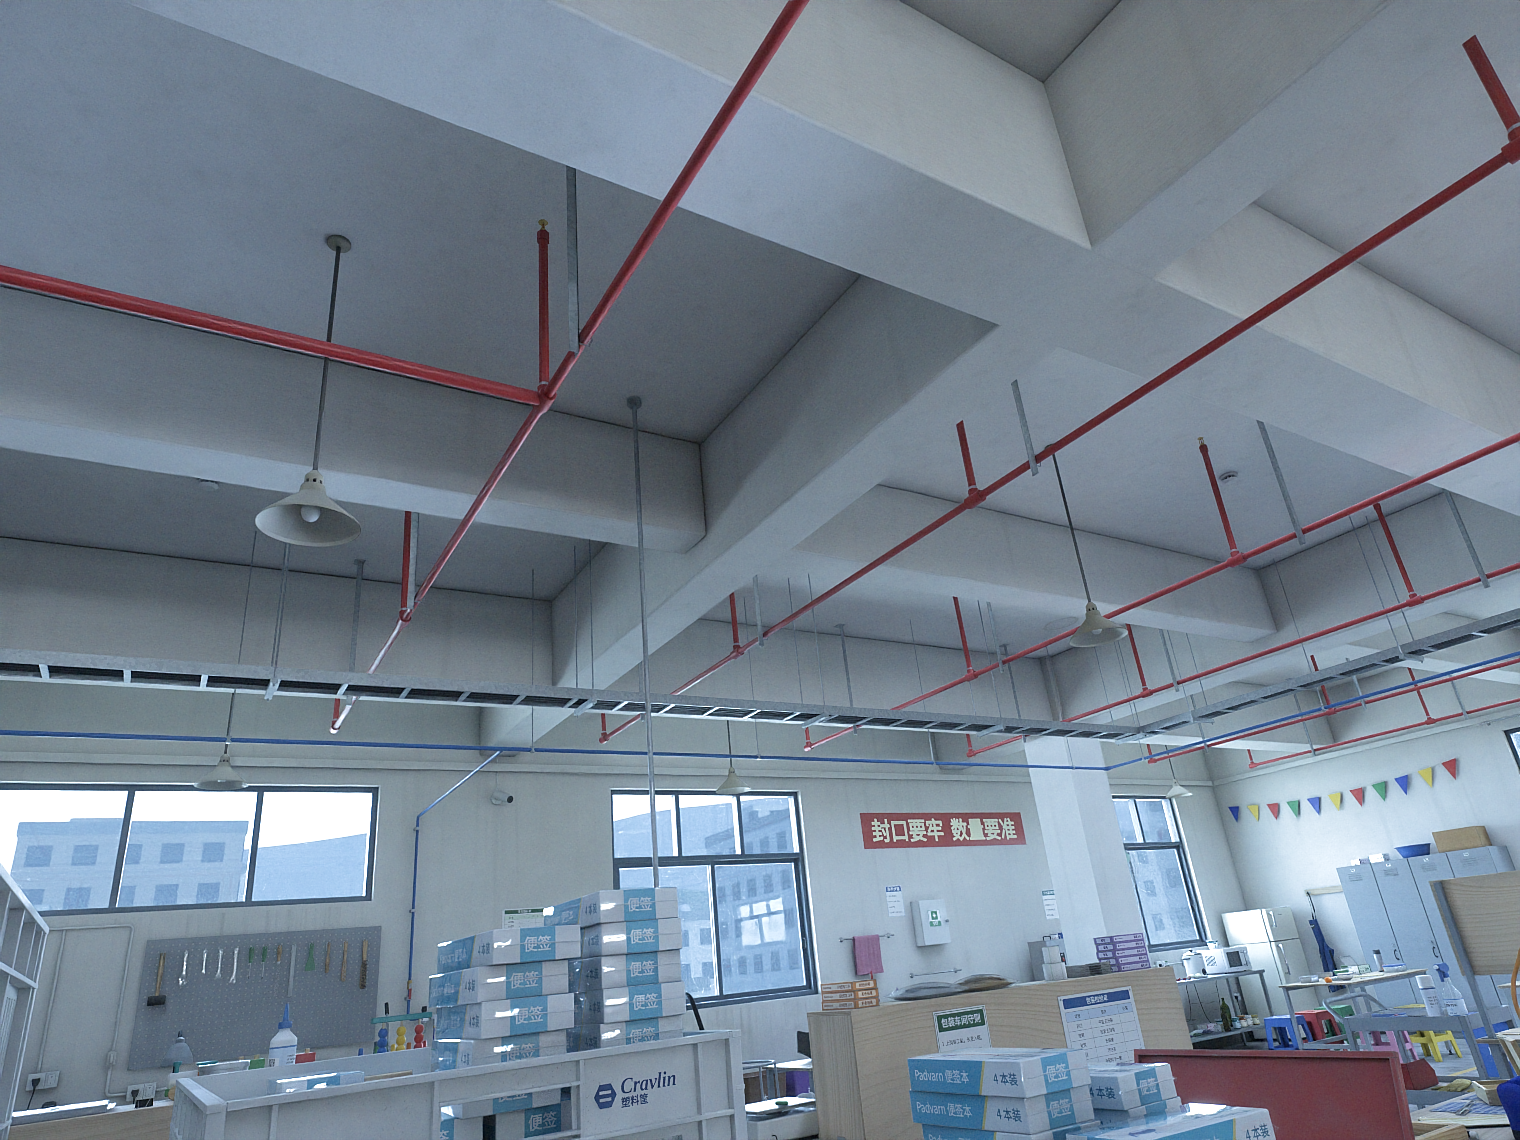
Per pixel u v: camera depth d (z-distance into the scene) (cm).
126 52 267.2
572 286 273.5
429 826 733.8
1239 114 242.0
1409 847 1037.6
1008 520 604.2
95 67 270.4
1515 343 480.5
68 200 311.8
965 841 1014.7
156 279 347.9
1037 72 303.1
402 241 342.6
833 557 511.4
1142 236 276.5
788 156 236.3
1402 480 621.3
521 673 633.9
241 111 287.8
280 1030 228.0
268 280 353.9
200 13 188.7
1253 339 330.7
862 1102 293.2
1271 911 1130.9
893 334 358.0
